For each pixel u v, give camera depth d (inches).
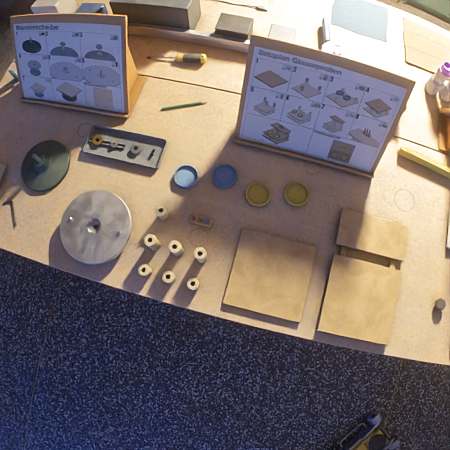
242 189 41.74
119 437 62.48
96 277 39.19
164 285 39.03
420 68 46.75
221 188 41.77
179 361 66.55
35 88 43.13
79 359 66.29
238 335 67.83
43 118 44.28
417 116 44.55
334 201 41.44
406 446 61.31
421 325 37.82
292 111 38.48
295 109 38.21
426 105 45.06
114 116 44.17
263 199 41.13
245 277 38.81
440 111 44.05
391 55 47.16
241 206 41.24
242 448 62.26
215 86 45.22
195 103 44.28
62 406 63.71
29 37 37.20
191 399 64.73
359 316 37.28
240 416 63.93
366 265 38.65
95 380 65.32
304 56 33.54
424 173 42.45
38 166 40.65
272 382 65.58
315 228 40.64
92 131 43.34
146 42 47.23
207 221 39.95
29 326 67.67
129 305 69.11
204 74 45.71
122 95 41.66
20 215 40.94
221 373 66.03
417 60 46.79
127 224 39.07
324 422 63.44
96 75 40.15
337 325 37.07
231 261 39.71
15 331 67.31
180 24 44.80
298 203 41.03
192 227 40.63
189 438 62.74
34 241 40.15
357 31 48.14
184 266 39.56
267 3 49.30
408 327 37.80
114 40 36.29
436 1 81.86
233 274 38.89
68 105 43.87
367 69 32.75
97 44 36.97
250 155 42.80
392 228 39.69
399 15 49.65
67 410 63.54
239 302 38.16
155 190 41.70
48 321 68.04
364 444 58.80
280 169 42.37
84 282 70.13
